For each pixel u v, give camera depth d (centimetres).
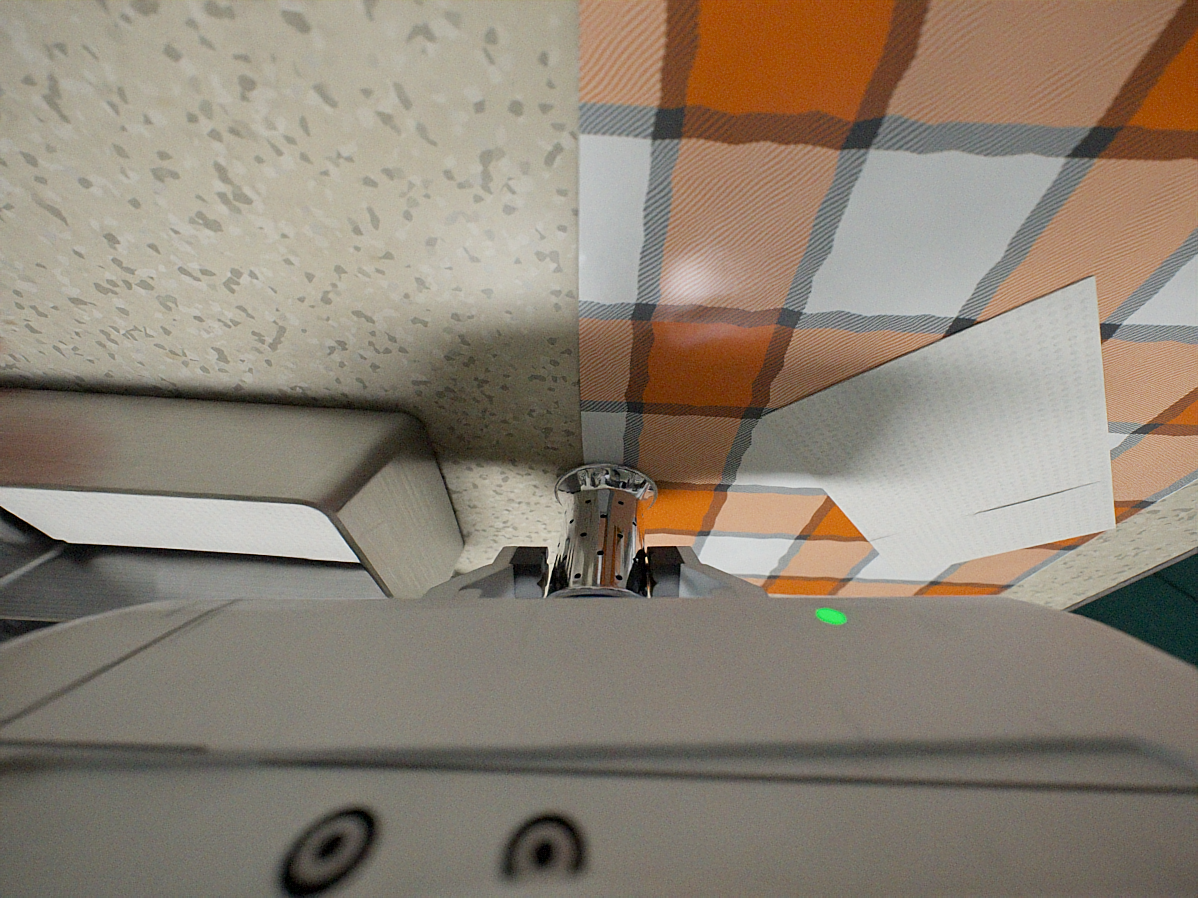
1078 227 9.4
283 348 12.6
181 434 11.8
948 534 18.4
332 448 11.6
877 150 8.4
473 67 7.8
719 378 12.7
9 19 7.5
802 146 8.4
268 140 8.7
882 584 22.4
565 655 6.5
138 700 5.5
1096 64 7.4
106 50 7.8
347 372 13.1
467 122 8.4
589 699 5.6
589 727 5.1
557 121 8.3
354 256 10.4
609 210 9.4
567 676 6.0
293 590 17.9
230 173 9.2
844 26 7.2
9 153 9.0
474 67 7.8
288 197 9.5
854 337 11.6
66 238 10.3
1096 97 7.7
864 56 7.4
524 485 17.2
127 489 9.5
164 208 9.8
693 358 12.2
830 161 8.6
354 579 18.6
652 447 15.1
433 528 16.2
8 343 12.7
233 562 19.0
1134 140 8.2
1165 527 17.9
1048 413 13.1
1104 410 13.0
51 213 9.9
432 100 8.2
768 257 10.0
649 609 7.9
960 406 13.1
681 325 11.4
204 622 7.3
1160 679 6.1
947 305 10.8
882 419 13.5
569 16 7.3
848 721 5.3
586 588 10.8
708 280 10.5
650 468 15.9
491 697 5.6
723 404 13.5
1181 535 18.3
